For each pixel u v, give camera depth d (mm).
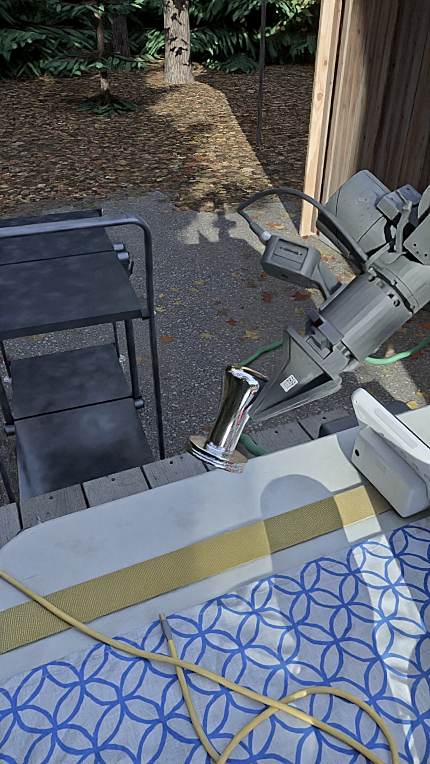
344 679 427
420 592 488
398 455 554
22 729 399
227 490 587
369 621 466
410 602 480
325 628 461
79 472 1744
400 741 393
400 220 413
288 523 549
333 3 3087
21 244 1748
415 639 453
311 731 398
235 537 535
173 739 394
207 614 472
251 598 483
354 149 3249
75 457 1799
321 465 618
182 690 418
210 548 525
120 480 1318
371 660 439
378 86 2943
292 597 484
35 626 461
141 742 393
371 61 2948
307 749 389
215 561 513
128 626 464
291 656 442
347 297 448
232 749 382
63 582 498
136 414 1976
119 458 1795
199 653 445
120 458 1795
